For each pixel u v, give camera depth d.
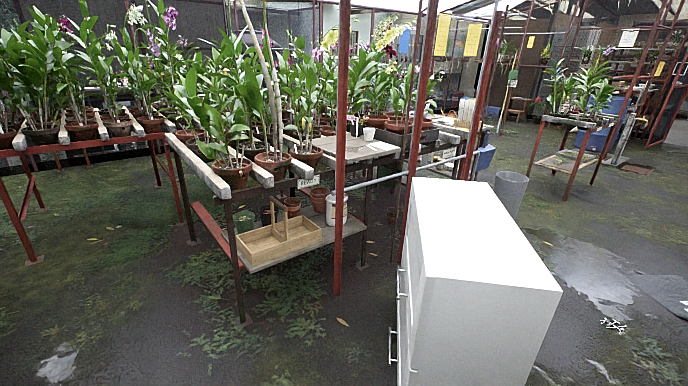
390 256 2.168
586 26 6.010
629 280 2.079
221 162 1.504
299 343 1.562
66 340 1.541
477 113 2.123
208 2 3.906
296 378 1.398
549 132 5.995
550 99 3.236
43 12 3.107
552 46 6.509
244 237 1.692
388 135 1.910
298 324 1.659
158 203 2.859
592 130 2.877
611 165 4.277
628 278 2.095
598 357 1.539
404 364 1.235
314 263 2.146
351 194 3.181
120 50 2.230
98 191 3.038
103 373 1.394
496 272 0.892
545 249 2.383
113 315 1.690
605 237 2.566
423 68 1.660
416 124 1.783
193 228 2.285
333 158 1.662
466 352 0.965
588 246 2.437
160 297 1.819
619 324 1.734
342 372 1.430
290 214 1.959
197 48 3.757
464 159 2.485
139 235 2.398
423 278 0.915
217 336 1.579
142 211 2.728
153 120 2.240
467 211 1.230
